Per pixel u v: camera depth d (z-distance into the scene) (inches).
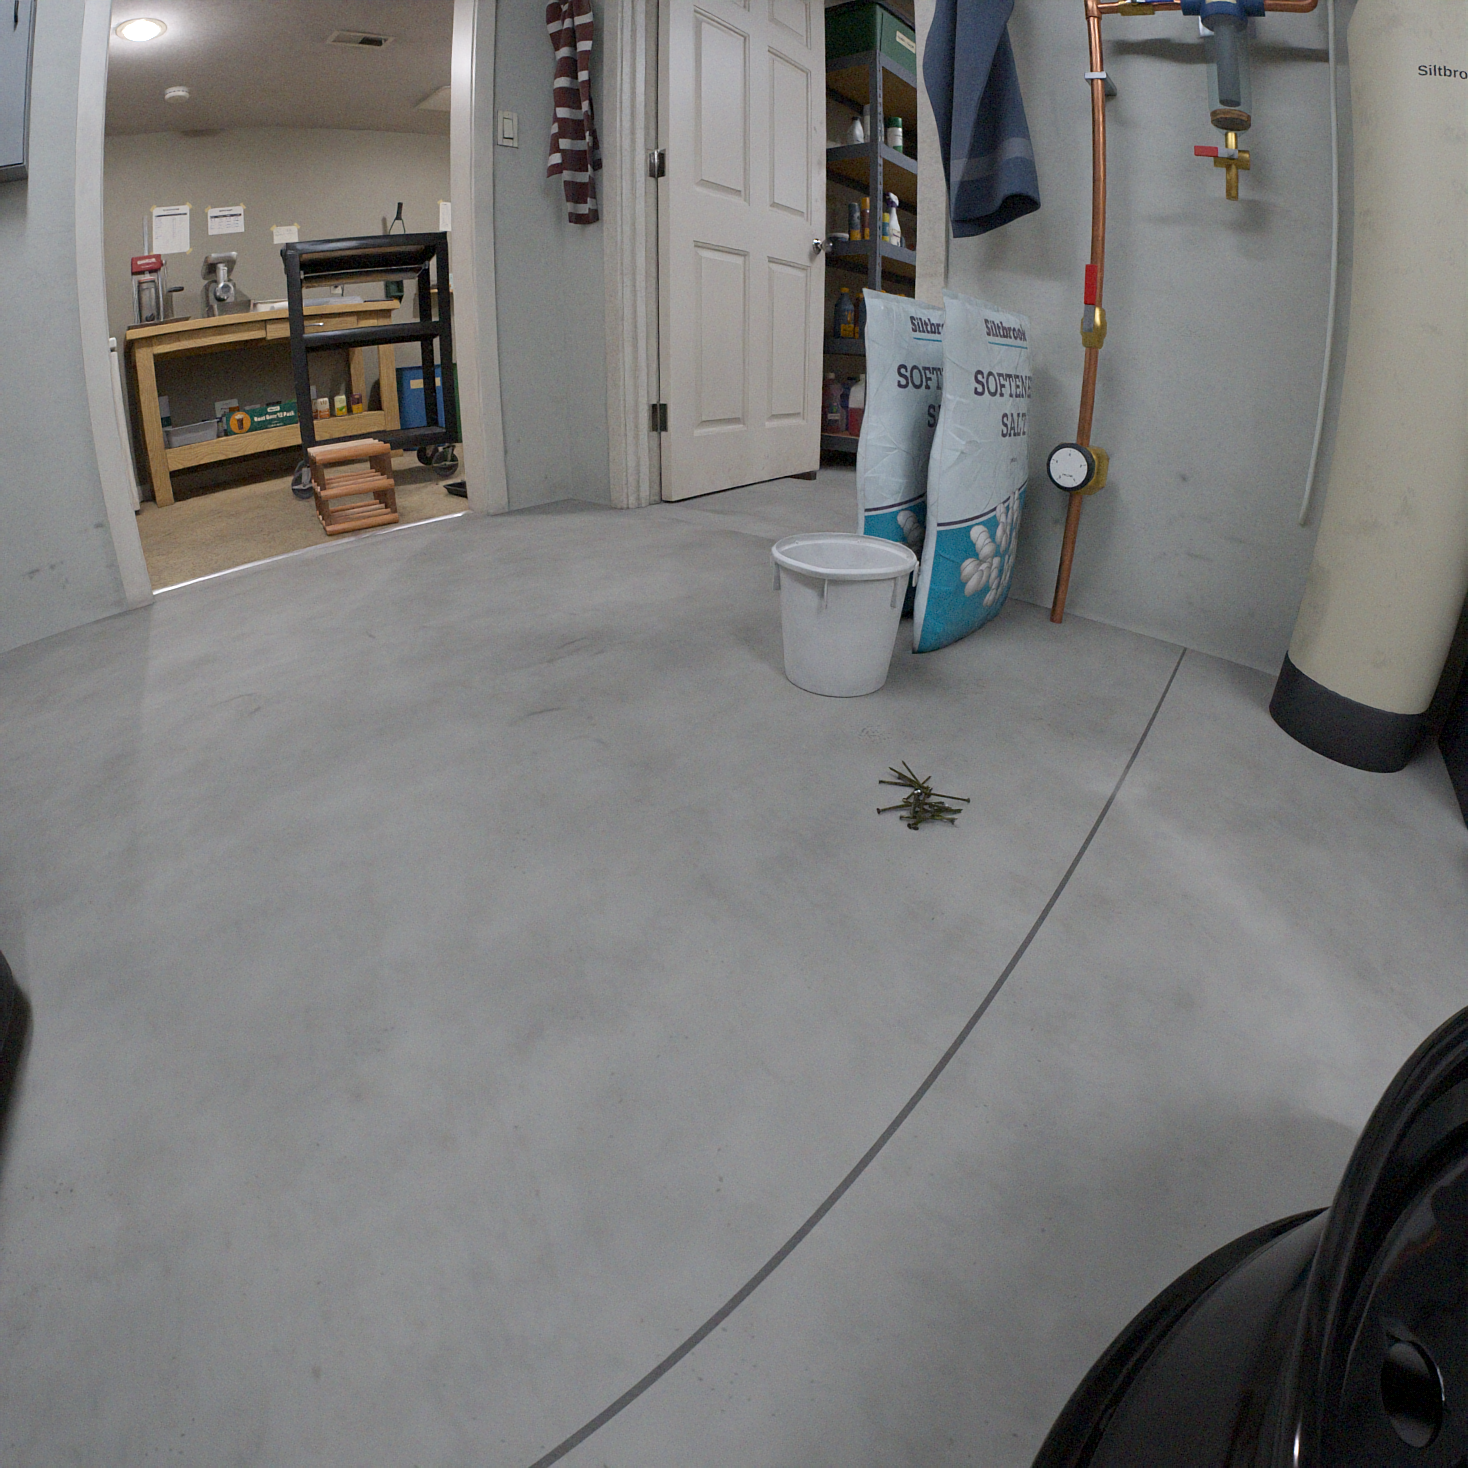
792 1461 7.98
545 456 85.01
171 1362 7.74
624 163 65.58
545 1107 15.98
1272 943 19.32
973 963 20.42
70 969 17.42
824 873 24.76
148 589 54.17
